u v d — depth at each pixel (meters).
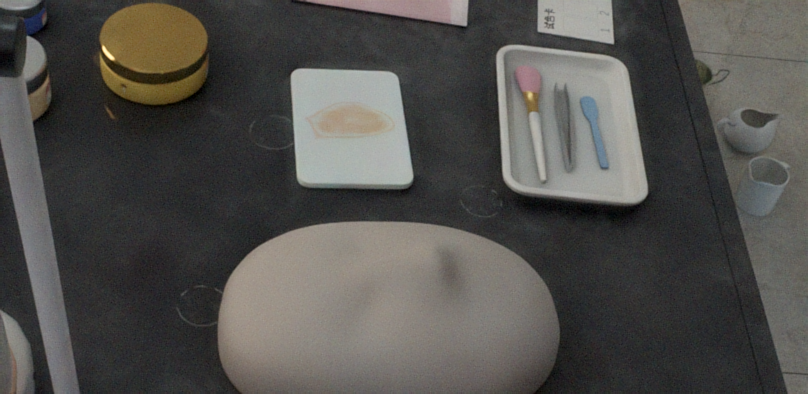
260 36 1.035
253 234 0.885
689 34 2.548
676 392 0.842
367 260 0.794
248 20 1.048
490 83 1.036
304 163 0.930
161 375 0.792
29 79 0.898
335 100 0.983
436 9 1.088
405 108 1.000
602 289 0.896
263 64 1.012
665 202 0.968
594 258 0.916
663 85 1.067
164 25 0.971
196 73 0.960
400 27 1.071
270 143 0.950
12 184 0.399
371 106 0.984
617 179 0.974
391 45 1.052
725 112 2.392
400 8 1.082
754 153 2.321
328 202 0.917
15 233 0.854
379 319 0.772
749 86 2.458
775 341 2.009
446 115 1.001
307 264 0.791
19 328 0.746
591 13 1.122
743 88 2.451
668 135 1.023
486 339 0.778
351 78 1.003
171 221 0.882
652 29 1.120
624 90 1.032
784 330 2.029
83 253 0.851
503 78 1.018
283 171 0.932
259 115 0.970
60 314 0.470
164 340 0.811
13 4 0.971
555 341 0.819
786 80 2.488
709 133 1.033
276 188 0.919
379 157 0.945
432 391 0.769
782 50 2.556
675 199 0.972
